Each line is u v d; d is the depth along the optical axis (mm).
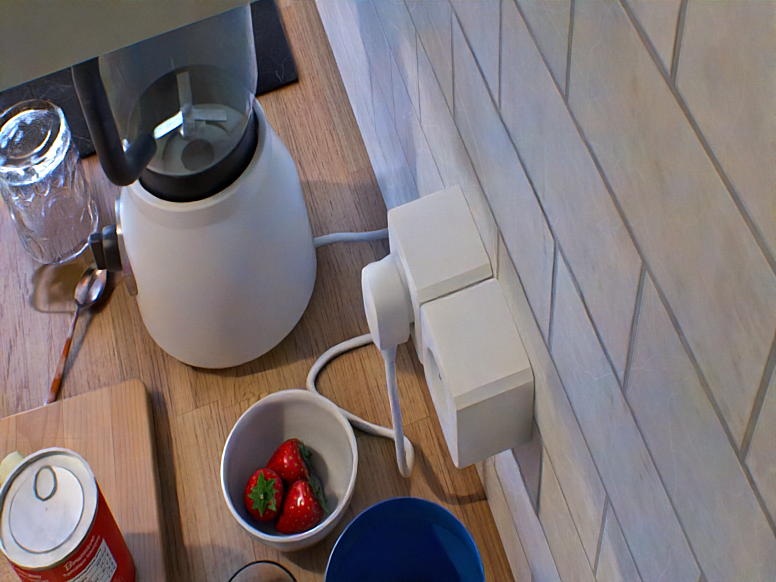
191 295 861
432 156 747
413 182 843
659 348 411
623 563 523
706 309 360
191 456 895
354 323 949
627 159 398
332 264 984
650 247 396
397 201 941
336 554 674
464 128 637
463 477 863
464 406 606
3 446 889
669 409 415
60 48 257
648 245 397
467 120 625
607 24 386
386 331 677
